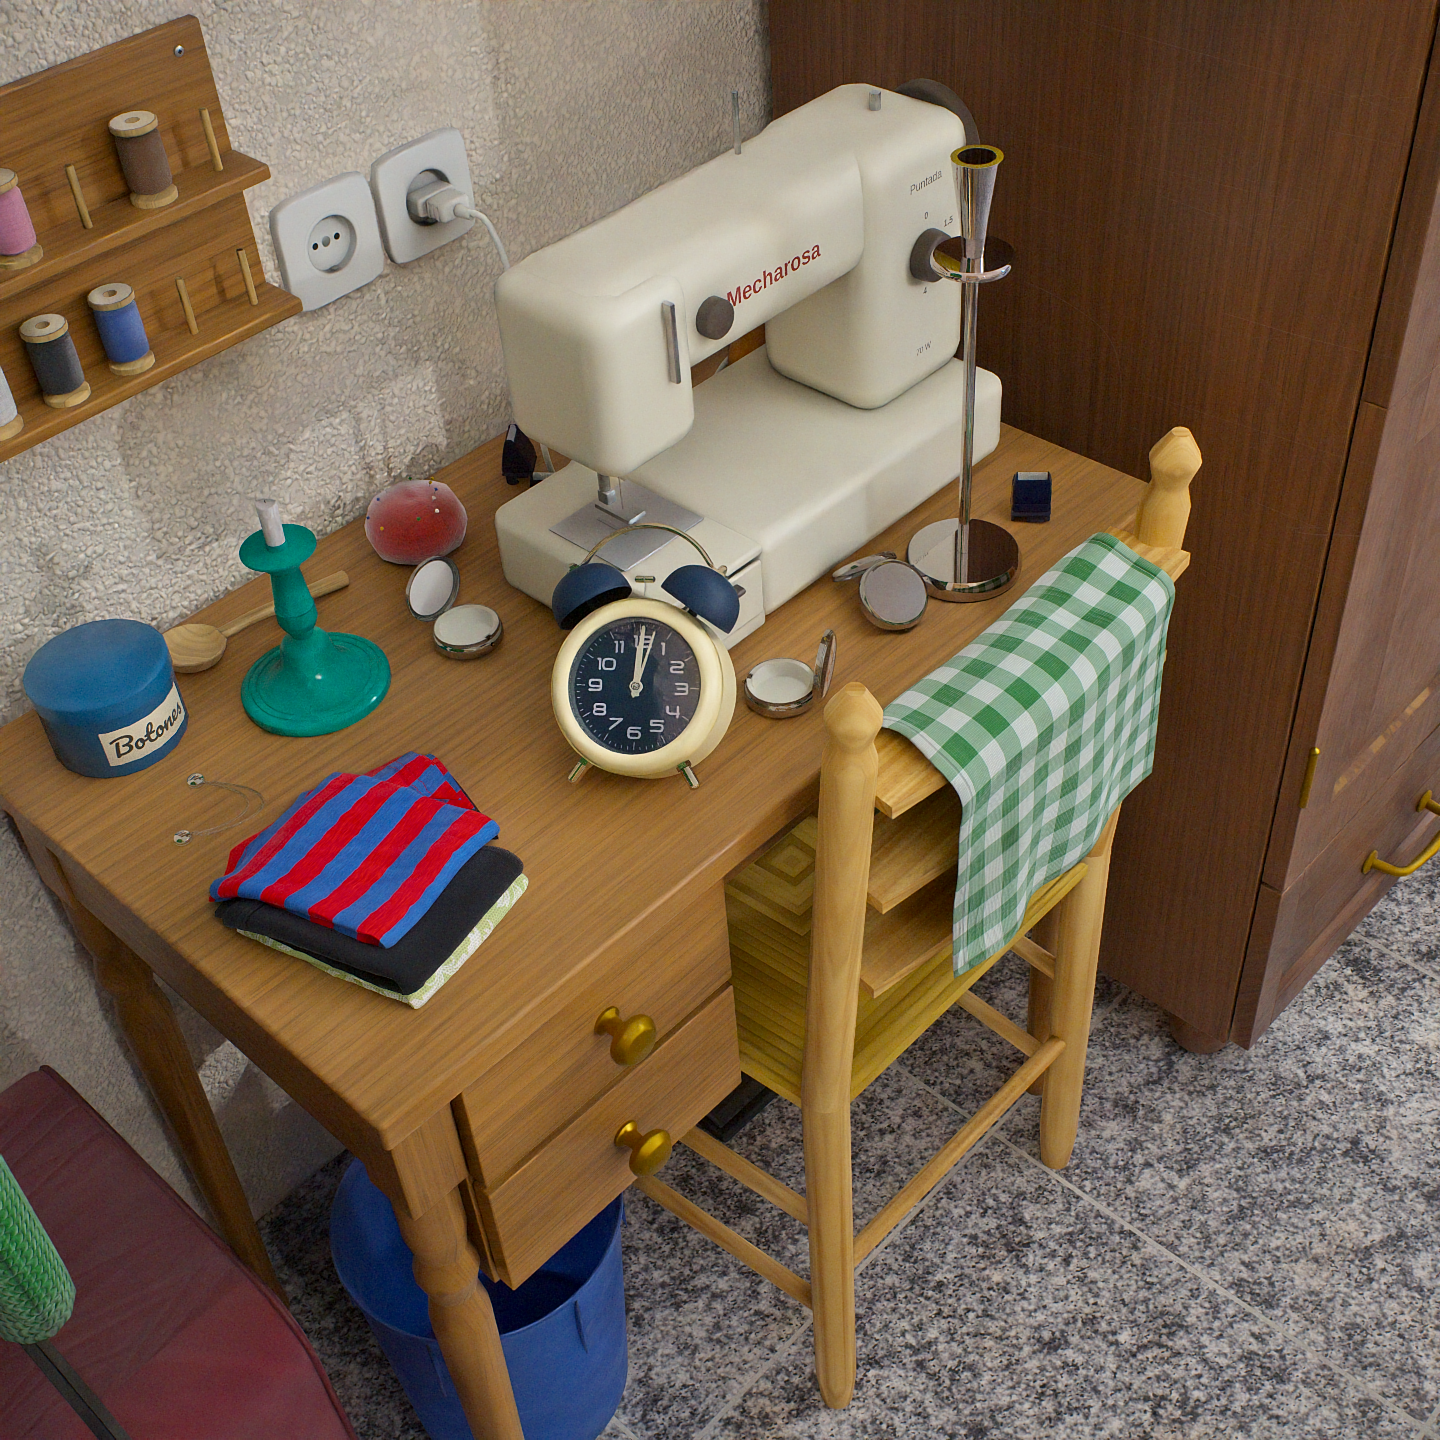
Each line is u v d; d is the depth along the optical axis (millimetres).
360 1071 985
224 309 1201
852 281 1228
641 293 1071
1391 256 1192
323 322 1294
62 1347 1104
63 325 1096
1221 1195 1729
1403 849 1864
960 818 1173
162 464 1246
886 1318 1658
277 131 1198
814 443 1276
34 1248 727
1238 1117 1793
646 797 1129
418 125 1280
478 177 1341
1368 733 1574
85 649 1174
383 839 1069
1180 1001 1773
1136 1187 1742
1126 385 1406
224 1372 1096
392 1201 1071
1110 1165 1762
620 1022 1091
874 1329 1650
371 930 1009
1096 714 1156
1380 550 1376
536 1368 1438
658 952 1110
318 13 1182
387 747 1180
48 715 1142
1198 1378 1595
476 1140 1052
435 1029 1003
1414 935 1949
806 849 1500
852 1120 1821
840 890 1112
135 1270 1138
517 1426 1287
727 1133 1804
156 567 1281
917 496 1310
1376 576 1396
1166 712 1570
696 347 1125
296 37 1177
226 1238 1586
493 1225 1114
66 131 1076
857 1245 1482
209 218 1174
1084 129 1306
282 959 1049
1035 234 1390
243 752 1186
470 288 1383
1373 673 1515
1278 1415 1565
